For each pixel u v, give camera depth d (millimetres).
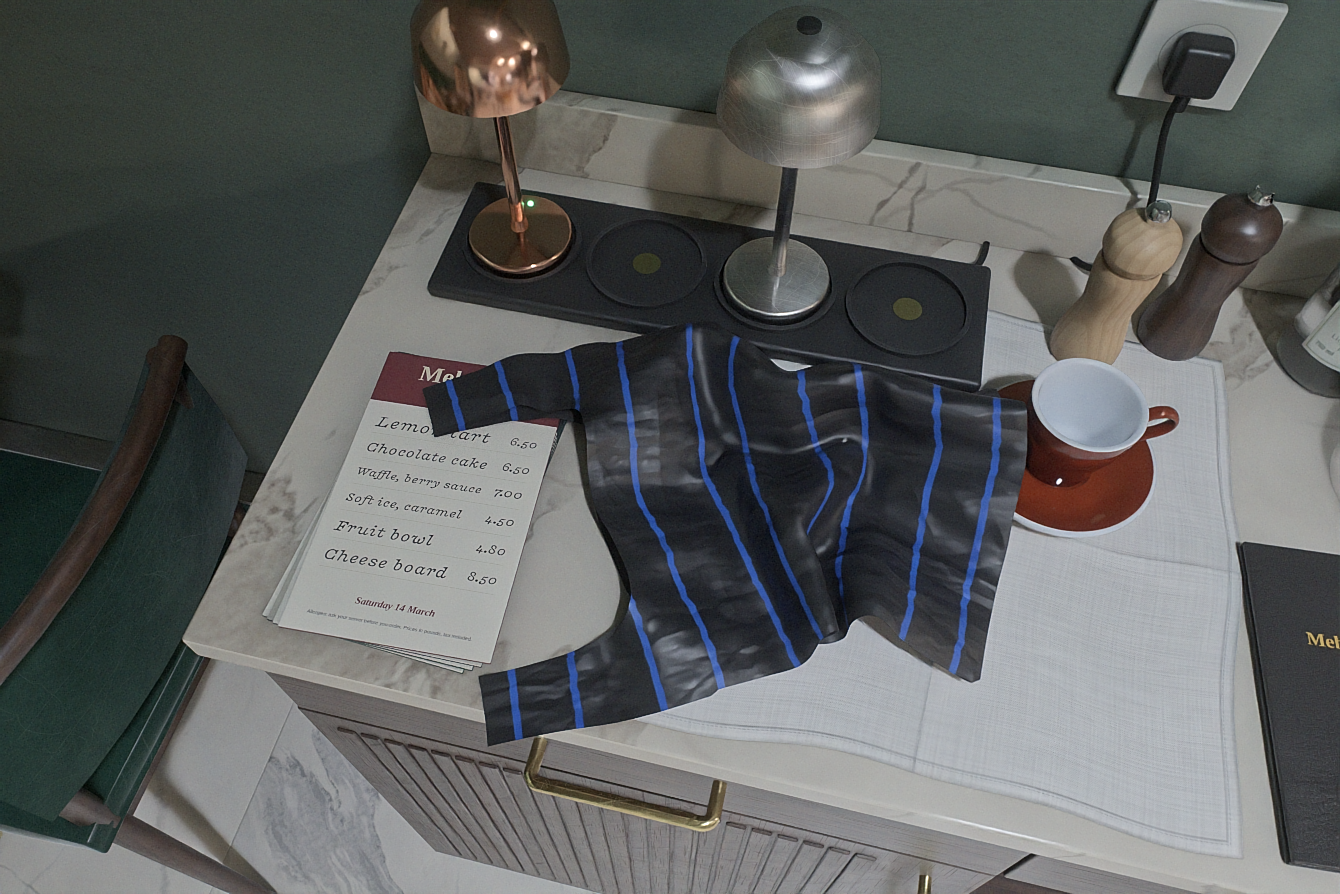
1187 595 717
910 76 797
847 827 785
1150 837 631
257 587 723
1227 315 852
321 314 1267
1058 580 724
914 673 688
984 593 716
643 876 1165
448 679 687
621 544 708
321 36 900
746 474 734
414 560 720
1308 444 784
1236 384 815
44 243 1279
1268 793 646
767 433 767
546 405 787
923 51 776
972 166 833
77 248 1271
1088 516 737
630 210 895
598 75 865
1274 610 700
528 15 672
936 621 682
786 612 695
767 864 953
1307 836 622
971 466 730
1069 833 633
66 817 1029
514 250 848
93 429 1717
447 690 683
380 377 805
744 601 710
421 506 743
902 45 776
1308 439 787
